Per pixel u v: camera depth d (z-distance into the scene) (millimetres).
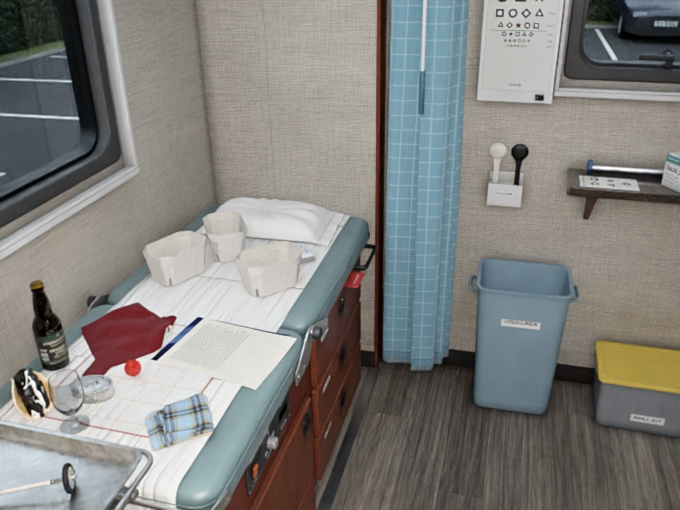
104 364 1587
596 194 2199
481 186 2509
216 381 1529
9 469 1119
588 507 2173
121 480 1060
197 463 1297
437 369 2876
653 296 2517
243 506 1506
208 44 2445
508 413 2606
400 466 2361
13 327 1648
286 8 2309
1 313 1602
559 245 2529
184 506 1236
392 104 2194
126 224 2099
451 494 2238
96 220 1941
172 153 2338
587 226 2466
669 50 2210
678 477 2281
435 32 2033
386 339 2597
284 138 2530
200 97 2500
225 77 2485
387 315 2547
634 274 2499
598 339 2659
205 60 2476
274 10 2323
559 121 2327
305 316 1787
